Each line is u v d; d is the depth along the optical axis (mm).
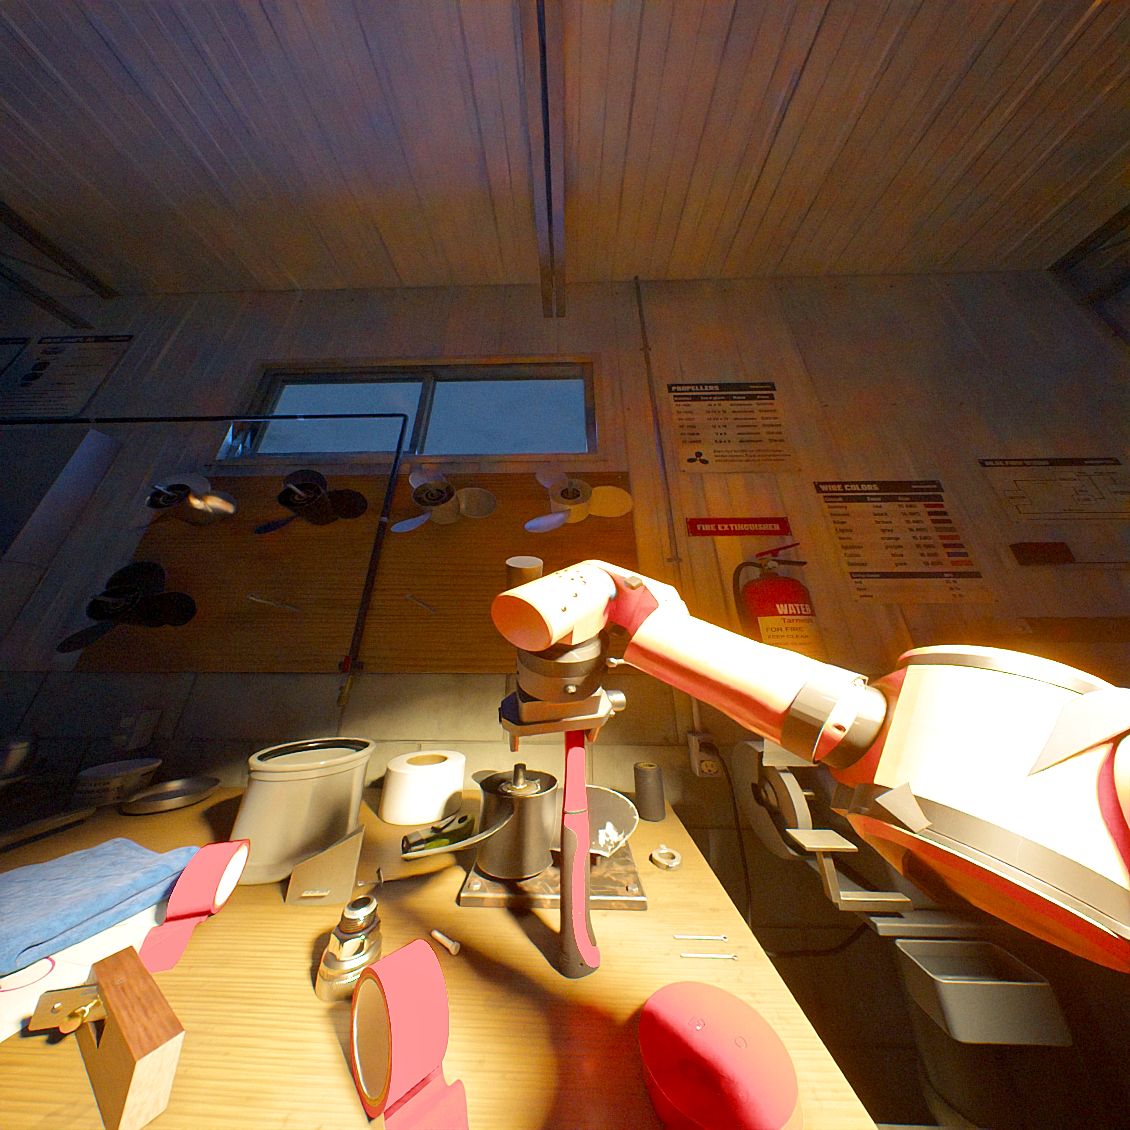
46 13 894
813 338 1373
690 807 785
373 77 994
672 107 1048
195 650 934
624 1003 318
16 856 539
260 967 353
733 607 966
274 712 886
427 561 1017
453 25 907
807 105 1043
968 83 1003
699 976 344
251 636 944
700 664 228
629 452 1183
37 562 1043
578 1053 278
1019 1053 628
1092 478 1084
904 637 916
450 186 1228
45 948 359
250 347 1447
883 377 1286
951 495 1085
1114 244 1327
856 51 949
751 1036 272
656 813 653
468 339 1429
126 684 923
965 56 957
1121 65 971
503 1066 270
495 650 912
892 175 1194
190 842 579
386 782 680
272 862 489
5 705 911
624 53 953
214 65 970
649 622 252
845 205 1279
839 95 1024
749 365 1328
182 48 946
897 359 1320
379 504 1098
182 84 1007
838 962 681
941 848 130
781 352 1351
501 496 1097
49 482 1082
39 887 431
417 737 855
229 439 1263
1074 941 119
